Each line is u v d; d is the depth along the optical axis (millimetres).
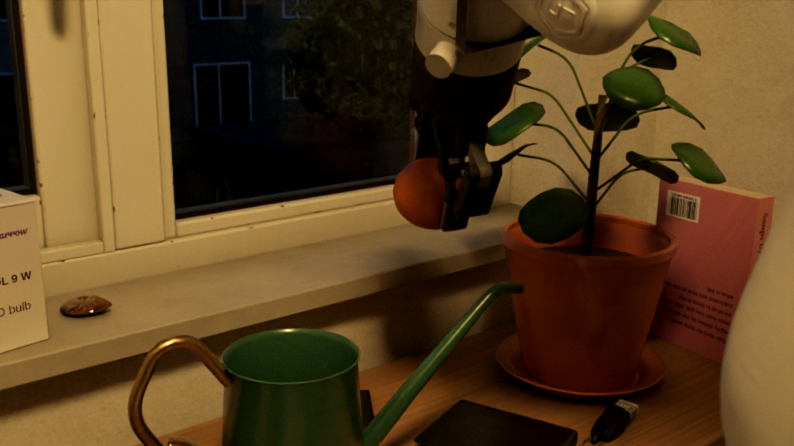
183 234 873
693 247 935
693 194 926
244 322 776
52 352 669
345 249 944
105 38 774
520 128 771
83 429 731
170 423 784
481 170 607
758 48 1041
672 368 912
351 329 898
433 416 803
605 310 798
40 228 789
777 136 1040
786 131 1031
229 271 866
